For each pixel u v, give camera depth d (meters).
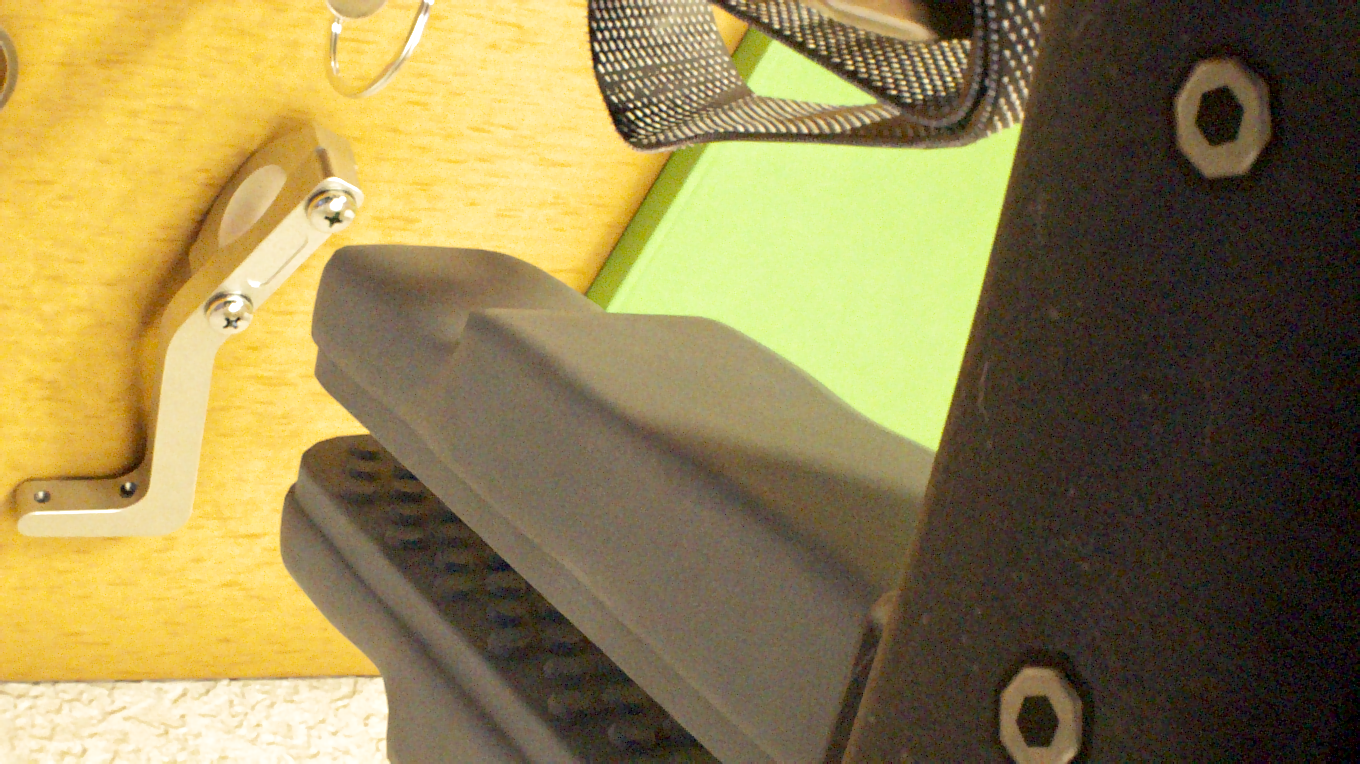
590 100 0.379
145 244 0.364
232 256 0.349
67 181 0.347
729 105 0.181
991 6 0.095
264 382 0.400
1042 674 0.054
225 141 0.354
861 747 0.062
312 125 0.344
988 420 0.056
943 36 0.104
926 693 0.059
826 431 0.104
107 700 0.448
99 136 0.342
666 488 0.095
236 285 0.349
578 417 0.103
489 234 0.395
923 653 0.059
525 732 0.110
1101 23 0.051
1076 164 0.052
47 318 0.367
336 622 0.135
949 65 0.122
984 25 0.098
